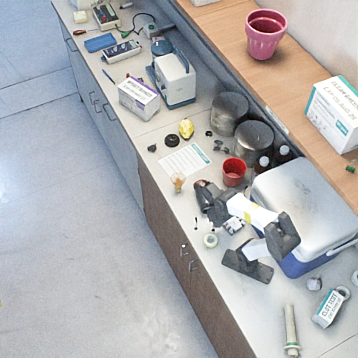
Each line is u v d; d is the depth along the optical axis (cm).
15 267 256.9
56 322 238.2
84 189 289.2
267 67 144.4
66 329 236.0
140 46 231.5
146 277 253.3
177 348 230.2
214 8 163.8
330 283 157.8
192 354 228.5
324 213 144.0
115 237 268.4
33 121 324.7
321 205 145.8
